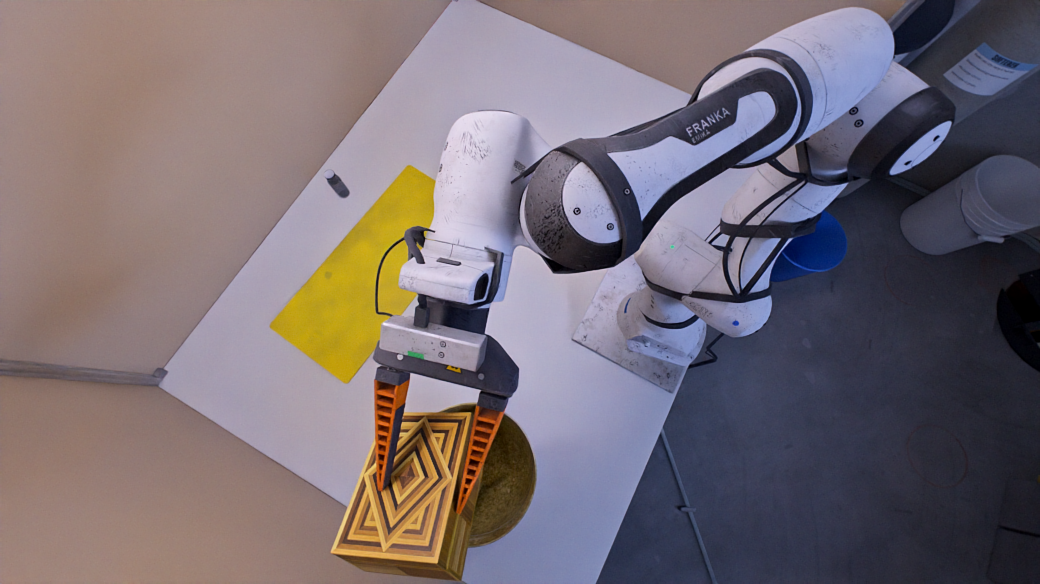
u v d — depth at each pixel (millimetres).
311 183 1189
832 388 1756
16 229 654
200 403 1017
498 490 958
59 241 713
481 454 428
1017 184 1723
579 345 1071
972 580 1565
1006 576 1515
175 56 738
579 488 977
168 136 791
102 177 725
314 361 1049
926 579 1563
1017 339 1818
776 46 399
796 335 1817
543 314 1092
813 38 394
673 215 1179
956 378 1776
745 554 1577
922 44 1223
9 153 606
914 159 462
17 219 649
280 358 1050
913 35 1204
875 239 1951
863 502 1634
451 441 475
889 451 1689
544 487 976
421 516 423
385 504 440
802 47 393
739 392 1745
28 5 555
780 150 416
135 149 751
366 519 433
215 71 812
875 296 1873
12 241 657
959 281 1899
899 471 1668
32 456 571
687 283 717
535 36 1351
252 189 1024
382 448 442
